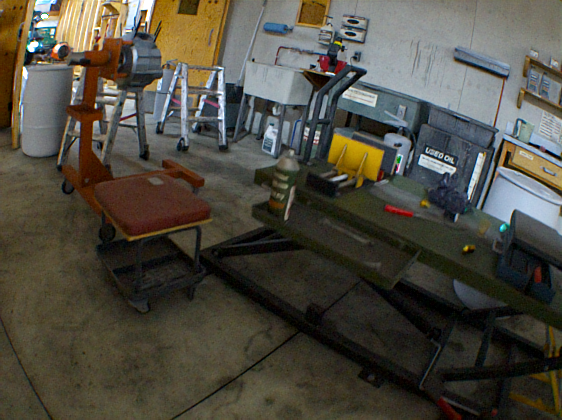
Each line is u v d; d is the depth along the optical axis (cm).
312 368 122.5
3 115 290.2
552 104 218.3
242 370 115.6
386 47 315.2
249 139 406.1
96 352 104.0
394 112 270.4
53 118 236.7
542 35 215.5
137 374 101.6
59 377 87.6
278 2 372.5
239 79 405.3
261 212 105.6
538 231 97.6
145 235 115.2
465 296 174.0
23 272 125.5
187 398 98.7
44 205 181.3
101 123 267.8
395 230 109.0
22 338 94.4
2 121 291.9
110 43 155.2
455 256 100.0
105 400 87.3
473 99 277.3
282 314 143.4
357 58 330.9
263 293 149.3
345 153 140.8
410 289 175.0
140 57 157.3
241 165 316.0
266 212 114.2
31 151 236.8
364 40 326.0
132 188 131.7
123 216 112.0
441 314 166.2
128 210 115.1
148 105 440.9
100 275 142.4
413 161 268.8
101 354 104.0
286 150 392.8
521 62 238.4
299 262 189.9
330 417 101.9
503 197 155.3
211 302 146.1
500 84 257.5
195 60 412.0
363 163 135.8
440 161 255.4
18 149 250.6
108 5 554.5
